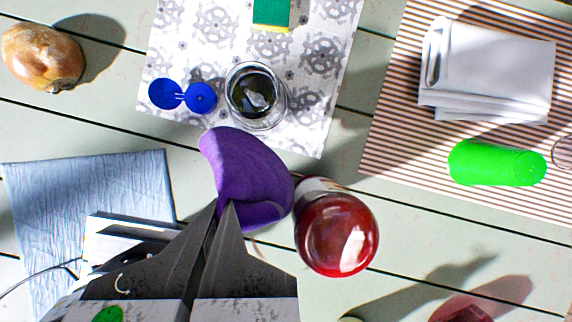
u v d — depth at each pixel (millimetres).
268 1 376
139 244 406
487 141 427
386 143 424
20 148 412
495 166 347
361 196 434
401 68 412
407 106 418
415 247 445
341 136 423
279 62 408
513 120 404
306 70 410
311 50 407
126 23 398
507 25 409
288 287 93
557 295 461
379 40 410
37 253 428
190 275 96
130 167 418
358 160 428
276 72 409
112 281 93
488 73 358
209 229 122
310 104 416
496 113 384
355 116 421
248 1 398
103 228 417
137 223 420
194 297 101
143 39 401
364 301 453
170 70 405
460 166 403
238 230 118
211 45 403
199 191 426
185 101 393
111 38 400
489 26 409
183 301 89
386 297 453
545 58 388
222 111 413
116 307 84
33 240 426
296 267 444
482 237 446
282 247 445
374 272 448
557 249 452
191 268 98
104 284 92
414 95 417
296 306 86
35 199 419
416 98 417
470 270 452
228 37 402
